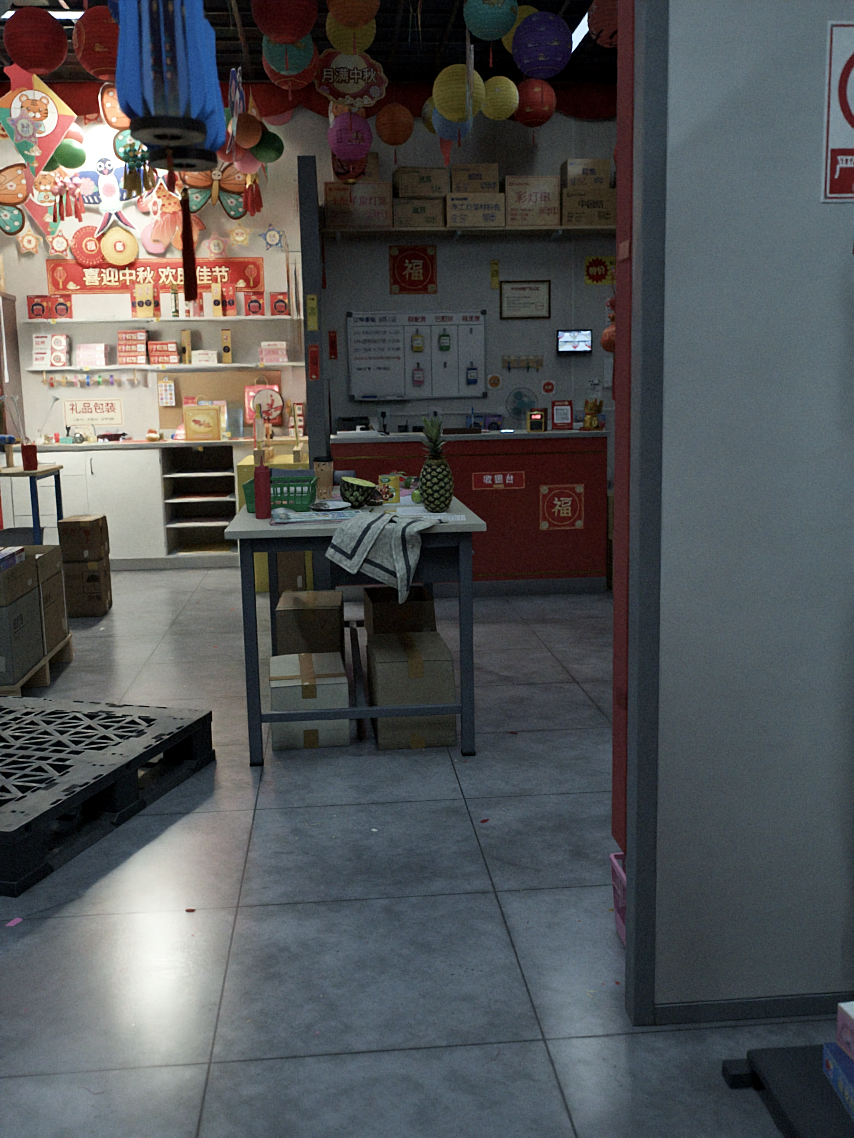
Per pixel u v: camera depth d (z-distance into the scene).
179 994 2.169
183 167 1.610
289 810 3.112
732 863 1.991
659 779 1.953
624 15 1.862
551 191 7.587
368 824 3.000
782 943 2.025
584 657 4.800
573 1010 2.084
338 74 6.024
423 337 7.930
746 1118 1.768
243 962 2.286
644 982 2.014
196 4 1.429
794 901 2.014
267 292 7.800
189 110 1.432
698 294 1.820
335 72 6.020
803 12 1.762
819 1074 1.767
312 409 6.383
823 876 2.011
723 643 1.922
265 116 7.549
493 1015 2.073
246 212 7.660
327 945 2.348
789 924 2.020
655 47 1.751
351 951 2.321
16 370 7.634
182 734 3.348
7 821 2.640
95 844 2.904
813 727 1.962
